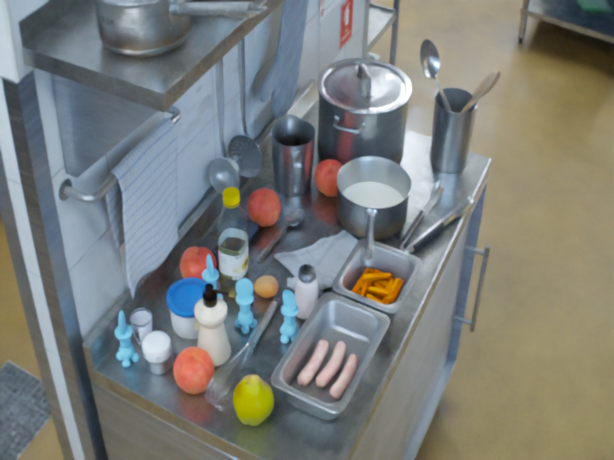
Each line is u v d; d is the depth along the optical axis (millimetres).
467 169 2195
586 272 3236
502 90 4236
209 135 1961
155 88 1176
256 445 1544
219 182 1999
